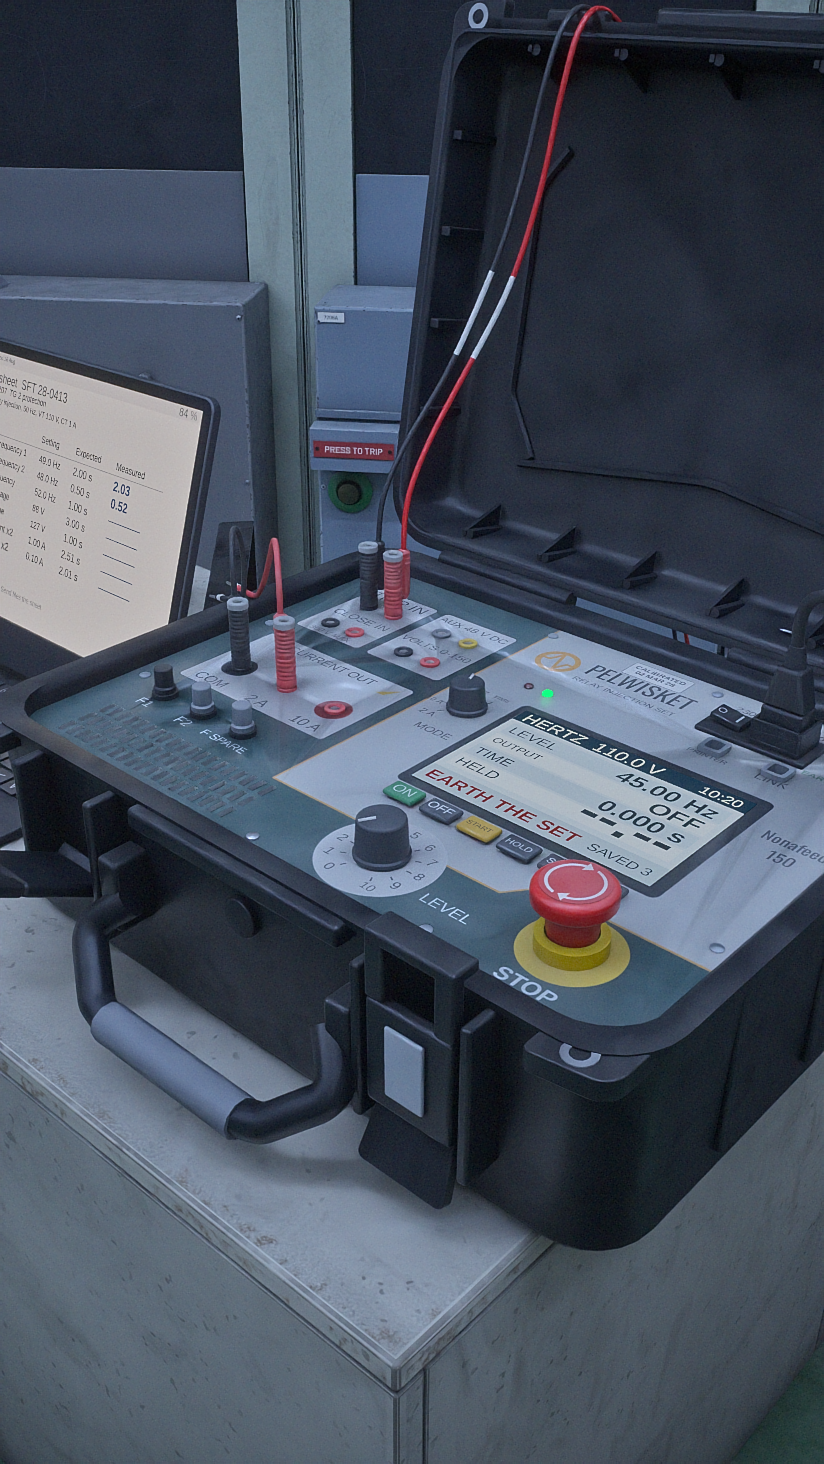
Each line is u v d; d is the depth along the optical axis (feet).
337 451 5.707
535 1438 2.324
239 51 5.580
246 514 6.049
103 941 2.379
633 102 2.857
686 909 2.111
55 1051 2.398
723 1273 2.794
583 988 1.949
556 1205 1.971
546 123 3.001
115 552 3.242
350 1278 1.987
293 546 6.561
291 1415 2.135
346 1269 2.001
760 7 5.244
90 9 5.614
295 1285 1.979
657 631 6.031
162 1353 2.399
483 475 3.298
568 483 3.144
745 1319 3.023
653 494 3.006
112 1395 2.646
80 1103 2.283
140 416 3.150
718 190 2.773
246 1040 2.425
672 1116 1.909
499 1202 2.063
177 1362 2.367
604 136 2.916
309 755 2.512
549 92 2.982
